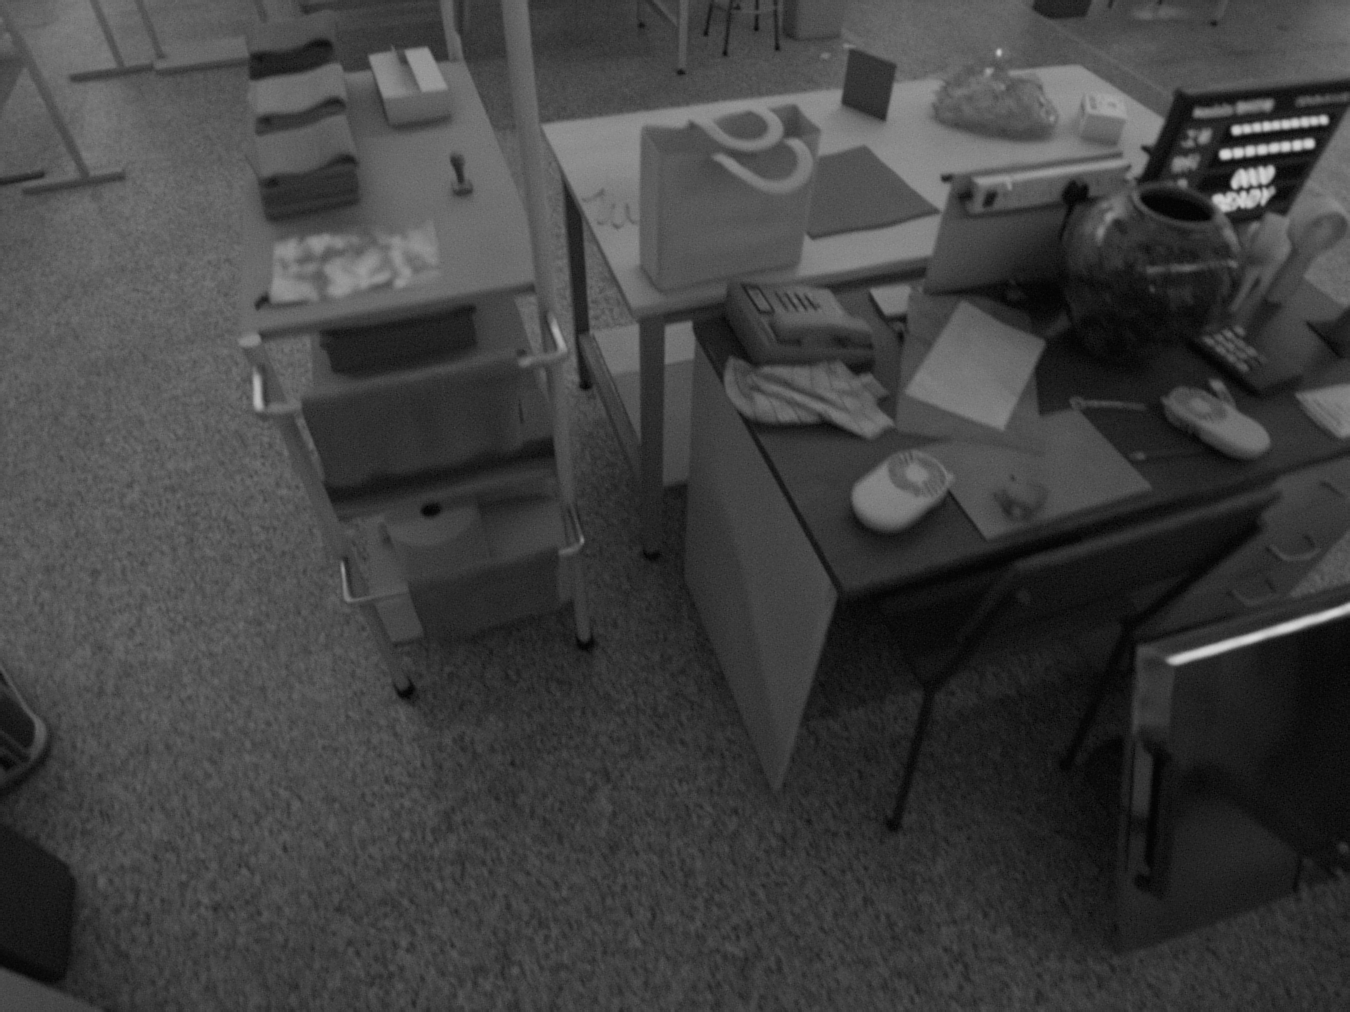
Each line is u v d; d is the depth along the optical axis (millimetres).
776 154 1359
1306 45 4564
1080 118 1962
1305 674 1274
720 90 3868
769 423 1281
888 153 1857
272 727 1737
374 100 1582
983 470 1219
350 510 1400
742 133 1427
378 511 1414
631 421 2046
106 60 4064
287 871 1545
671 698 1803
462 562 1659
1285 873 1394
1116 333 1300
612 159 1810
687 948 1475
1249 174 1442
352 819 1614
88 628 1884
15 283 2779
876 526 1128
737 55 4156
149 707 1758
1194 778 1276
